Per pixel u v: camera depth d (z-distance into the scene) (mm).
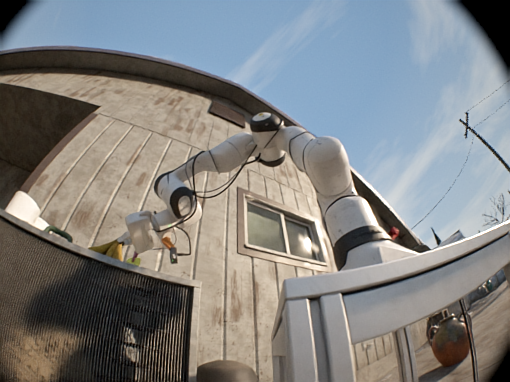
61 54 1564
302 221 2359
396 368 1433
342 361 90
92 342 305
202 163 733
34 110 1473
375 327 101
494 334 475
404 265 123
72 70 1830
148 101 2215
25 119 1508
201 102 2890
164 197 642
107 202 1208
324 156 404
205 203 1681
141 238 622
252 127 668
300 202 2480
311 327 109
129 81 2322
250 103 3518
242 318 1223
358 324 105
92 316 330
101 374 273
